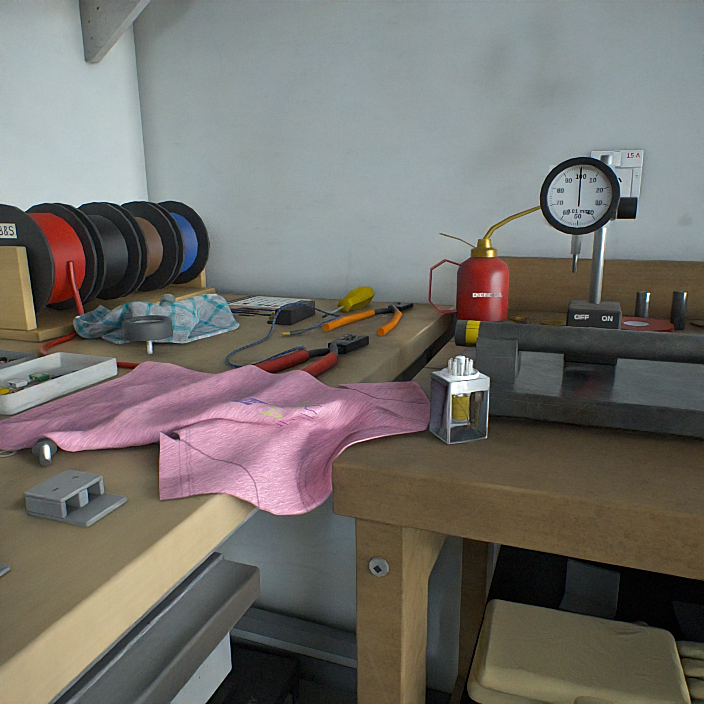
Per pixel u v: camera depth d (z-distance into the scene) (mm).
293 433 520
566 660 595
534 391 532
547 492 417
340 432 543
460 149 1055
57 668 294
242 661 1378
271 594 1425
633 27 929
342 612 1367
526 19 975
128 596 338
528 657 599
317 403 590
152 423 504
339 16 1074
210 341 857
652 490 418
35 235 849
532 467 455
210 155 1221
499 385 550
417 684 612
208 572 471
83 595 313
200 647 407
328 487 471
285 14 1106
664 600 763
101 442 484
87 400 604
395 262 1141
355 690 1400
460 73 1027
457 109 1042
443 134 1059
